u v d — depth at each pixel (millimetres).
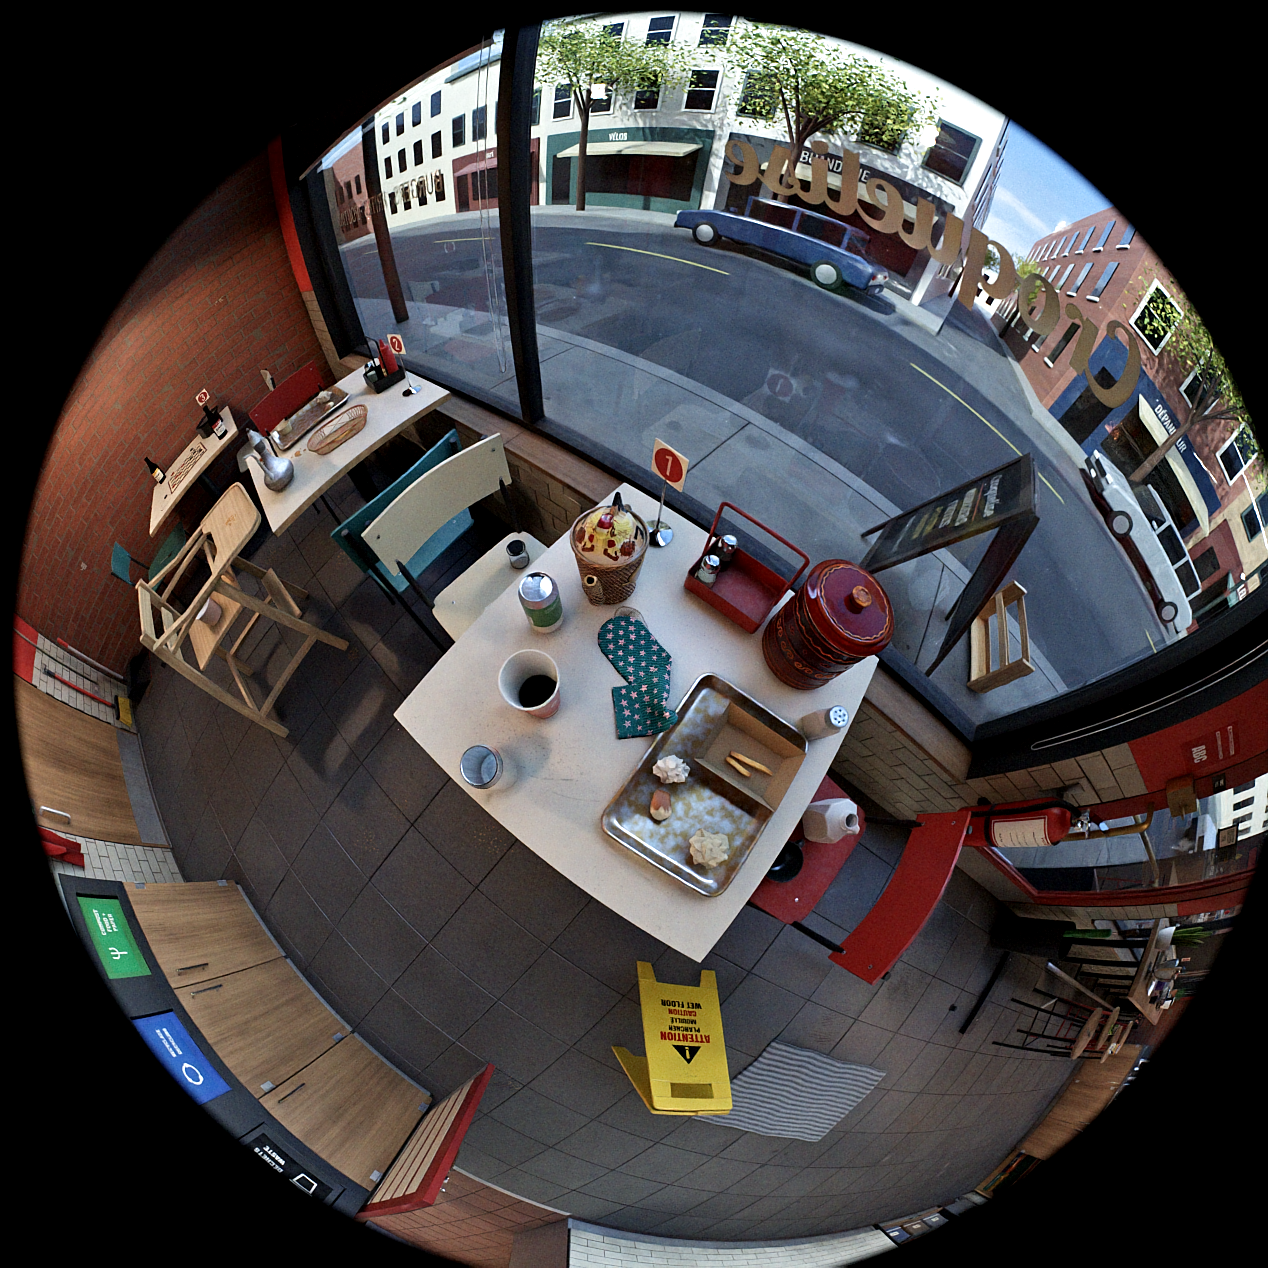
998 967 1047
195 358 553
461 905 1086
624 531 577
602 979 1046
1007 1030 854
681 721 664
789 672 671
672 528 810
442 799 1213
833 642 528
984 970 1062
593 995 1016
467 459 785
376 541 702
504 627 691
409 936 997
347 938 930
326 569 1470
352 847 1081
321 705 1256
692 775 634
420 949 985
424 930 1019
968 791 878
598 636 701
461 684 644
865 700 909
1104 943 576
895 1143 572
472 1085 652
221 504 729
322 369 1457
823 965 1111
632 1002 1020
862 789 1359
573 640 697
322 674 1298
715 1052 686
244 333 761
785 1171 576
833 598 541
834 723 592
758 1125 759
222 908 644
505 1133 649
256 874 913
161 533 940
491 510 1627
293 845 1019
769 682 709
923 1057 874
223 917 614
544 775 608
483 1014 924
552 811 588
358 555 750
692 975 1079
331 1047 557
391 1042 770
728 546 704
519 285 640
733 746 656
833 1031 985
